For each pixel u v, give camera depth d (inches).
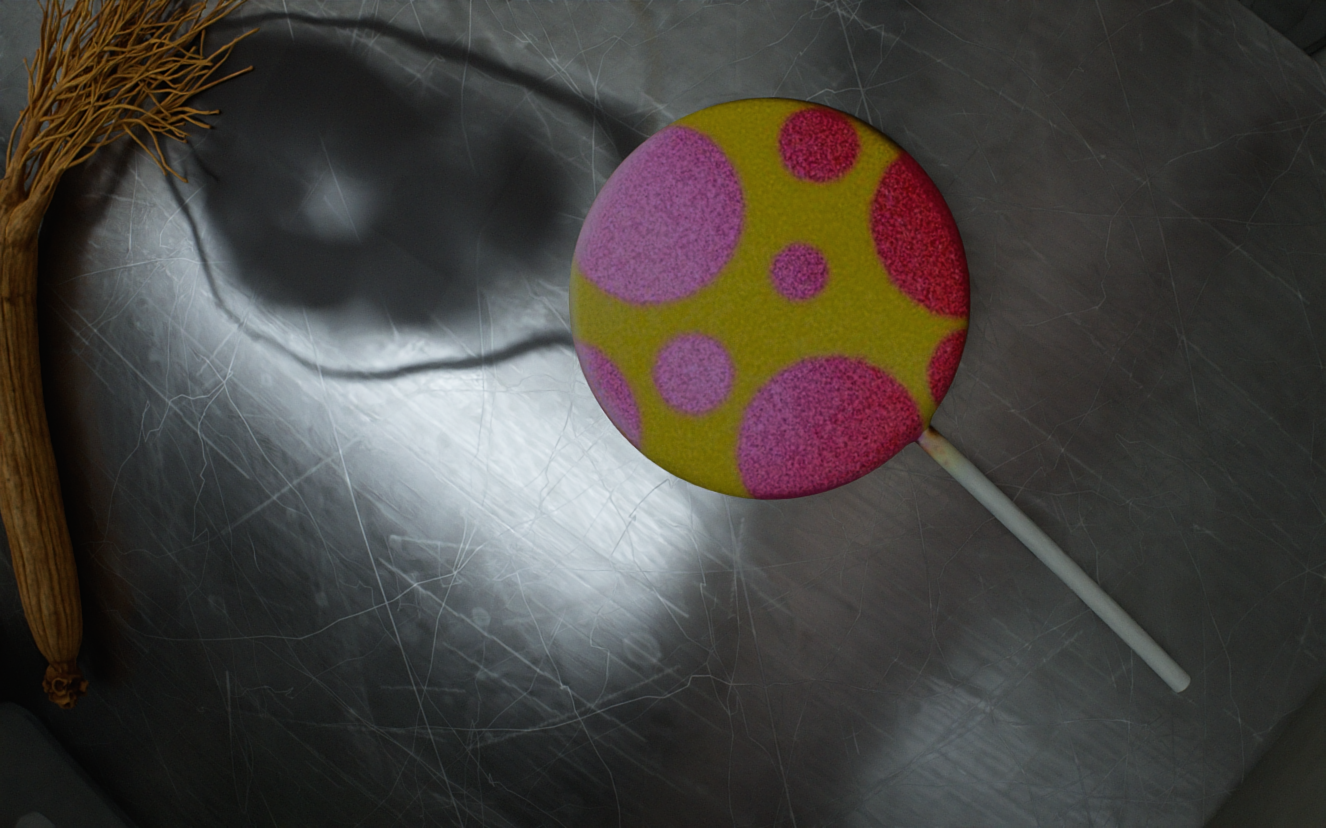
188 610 6.84
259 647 6.69
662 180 5.37
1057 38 5.13
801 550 5.72
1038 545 5.19
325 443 6.40
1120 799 5.38
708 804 5.99
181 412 6.69
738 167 5.27
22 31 6.93
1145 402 5.20
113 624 7.07
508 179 5.93
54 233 6.92
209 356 6.58
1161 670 5.07
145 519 6.87
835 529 5.67
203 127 6.45
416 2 6.00
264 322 6.44
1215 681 5.19
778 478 5.37
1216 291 5.04
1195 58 4.94
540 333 5.98
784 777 5.86
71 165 6.37
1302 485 4.99
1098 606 5.13
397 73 6.07
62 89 6.22
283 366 6.43
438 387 6.16
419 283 6.12
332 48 6.15
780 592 5.77
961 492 5.49
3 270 6.42
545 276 5.94
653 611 5.96
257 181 6.36
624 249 5.45
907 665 5.63
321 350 6.35
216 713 6.87
